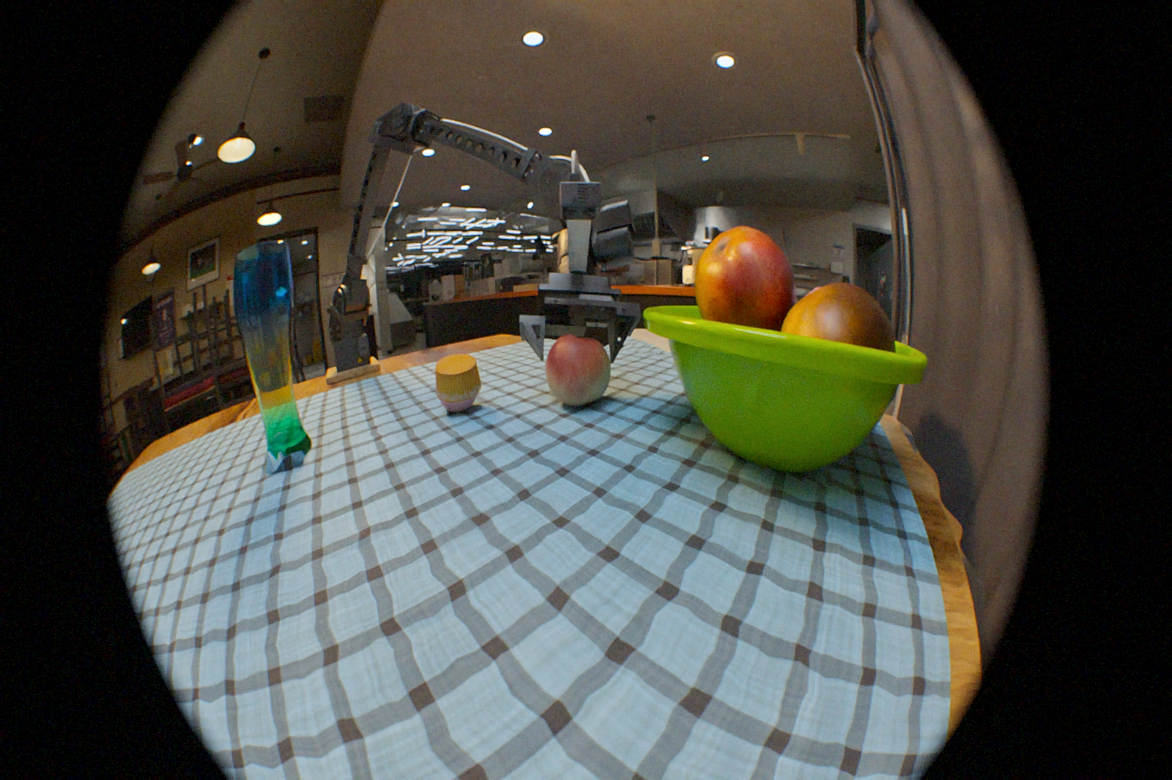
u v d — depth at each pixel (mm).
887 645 51
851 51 427
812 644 76
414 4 580
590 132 2286
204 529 88
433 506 188
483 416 342
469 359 353
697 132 2072
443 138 387
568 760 59
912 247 200
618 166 3096
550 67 1345
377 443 274
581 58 1263
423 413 354
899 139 145
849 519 135
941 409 131
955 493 80
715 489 197
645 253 5517
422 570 136
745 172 2693
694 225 4658
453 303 3512
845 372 108
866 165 1392
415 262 9369
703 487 201
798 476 190
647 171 3191
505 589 131
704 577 130
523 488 213
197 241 1101
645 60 1239
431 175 2785
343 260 3087
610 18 903
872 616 70
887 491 143
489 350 753
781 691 64
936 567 61
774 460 190
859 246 4913
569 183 253
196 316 528
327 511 166
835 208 2749
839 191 2208
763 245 218
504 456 256
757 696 67
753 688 71
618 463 241
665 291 1521
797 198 2964
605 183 3709
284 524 139
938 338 138
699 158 2613
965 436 76
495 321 2843
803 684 62
